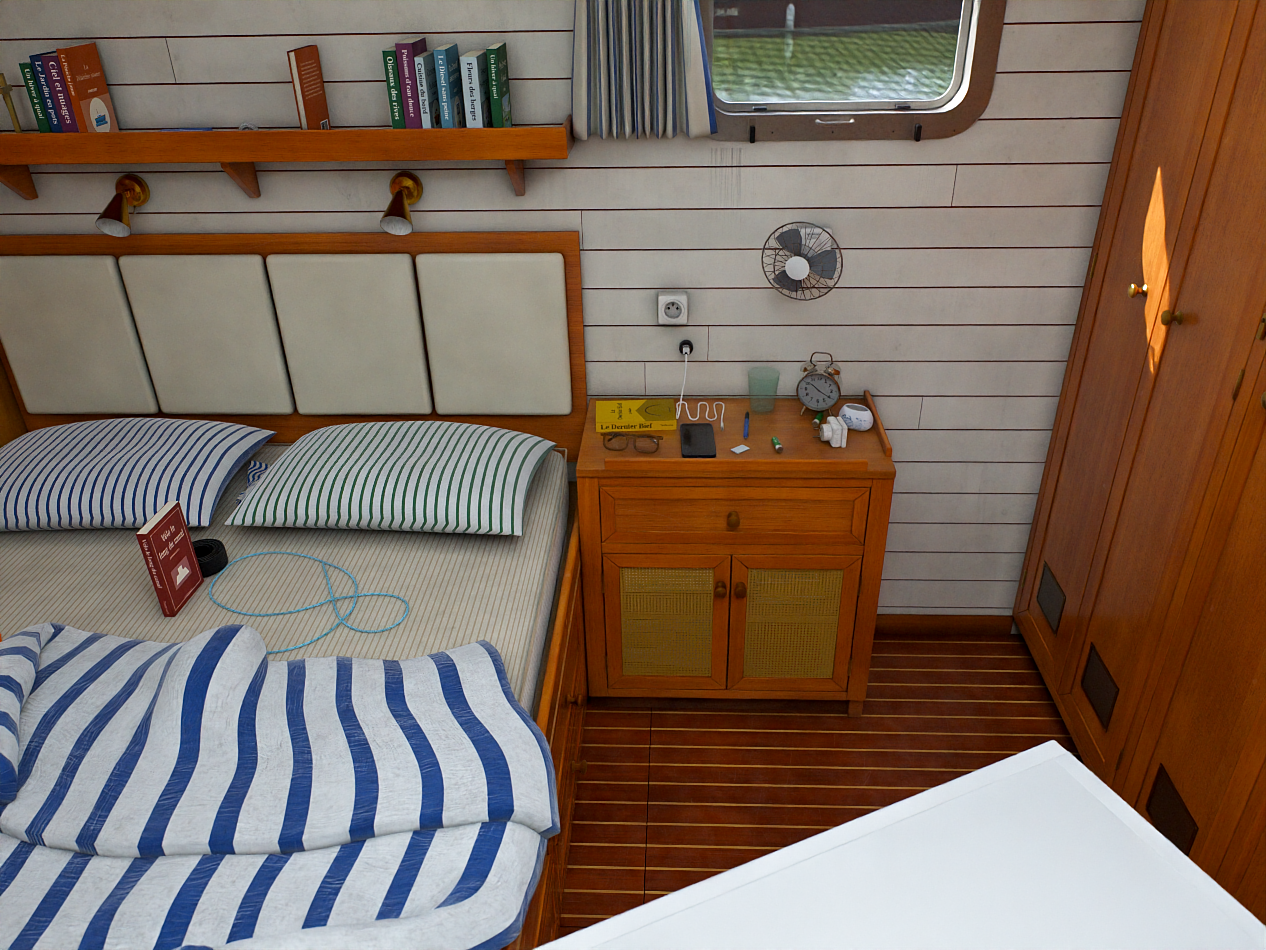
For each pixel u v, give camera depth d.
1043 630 2.333
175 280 2.132
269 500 1.915
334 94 1.970
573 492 2.350
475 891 1.205
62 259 2.123
